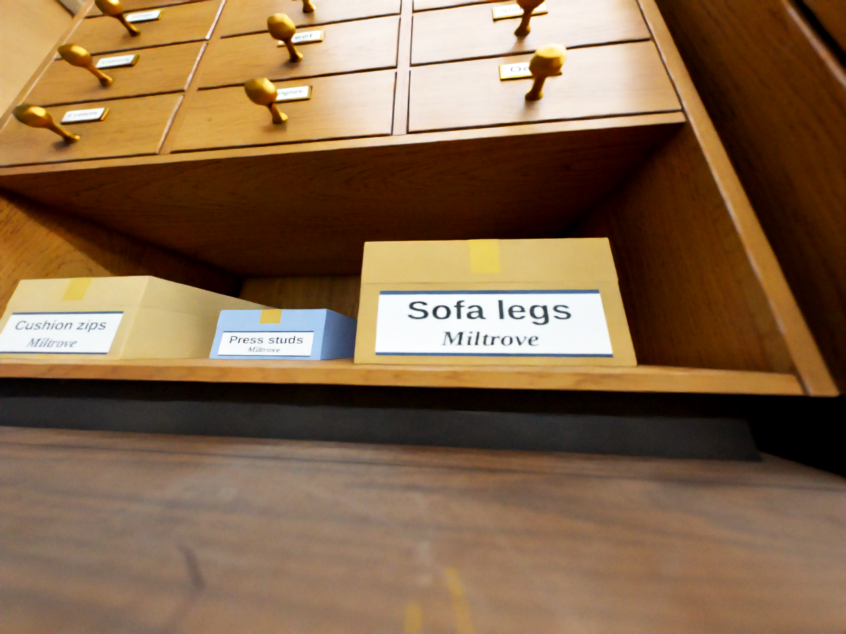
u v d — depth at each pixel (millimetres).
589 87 195
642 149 204
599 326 190
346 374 147
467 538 85
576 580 70
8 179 246
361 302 207
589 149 204
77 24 318
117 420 192
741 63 169
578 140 196
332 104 220
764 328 137
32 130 254
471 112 200
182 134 228
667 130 186
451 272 211
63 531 87
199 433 183
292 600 64
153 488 114
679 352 185
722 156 164
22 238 274
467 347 191
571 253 210
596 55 205
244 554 78
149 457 146
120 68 274
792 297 134
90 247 328
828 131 131
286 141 212
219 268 516
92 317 235
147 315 241
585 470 134
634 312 227
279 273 547
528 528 90
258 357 259
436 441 165
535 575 71
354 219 317
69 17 888
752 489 117
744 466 140
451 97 207
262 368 154
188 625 58
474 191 259
